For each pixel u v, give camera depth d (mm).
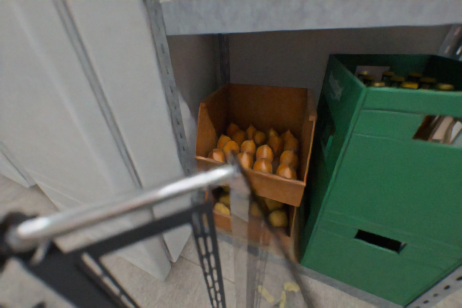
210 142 604
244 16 282
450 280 368
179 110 434
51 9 223
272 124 681
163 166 481
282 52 630
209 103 554
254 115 692
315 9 244
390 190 320
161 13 331
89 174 354
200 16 308
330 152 387
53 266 133
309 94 521
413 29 479
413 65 497
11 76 278
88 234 662
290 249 594
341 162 331
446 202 293
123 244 150
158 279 613
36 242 122
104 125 309
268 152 562
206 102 511
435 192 292
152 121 418
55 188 517
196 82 586
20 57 240
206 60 631
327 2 236
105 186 351
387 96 255
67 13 249
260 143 613
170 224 161
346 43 549
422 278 388
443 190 286
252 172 451
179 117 445
